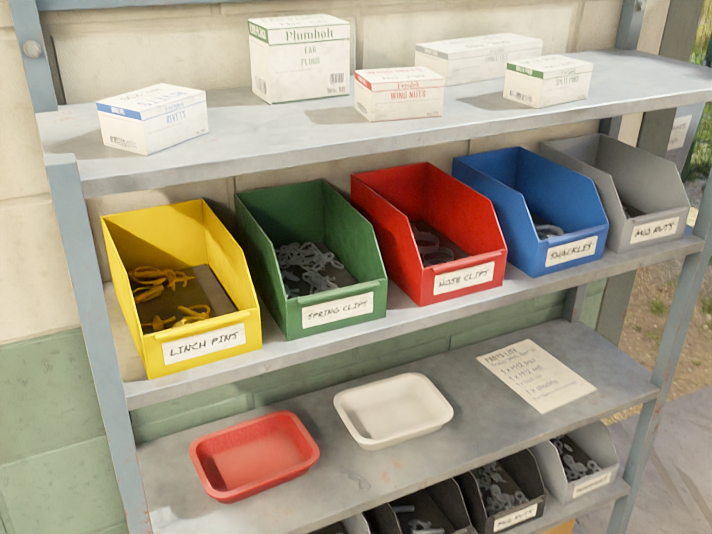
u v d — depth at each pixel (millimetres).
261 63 902
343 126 823
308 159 762
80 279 705
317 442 1207
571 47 1242
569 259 1077
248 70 990
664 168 1187
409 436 1200
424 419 1257
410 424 1244
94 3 847
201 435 1219
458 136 841
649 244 1155
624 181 1279
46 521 1193
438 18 1090
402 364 1418
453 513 1364
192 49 941
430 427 1210
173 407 1204
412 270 975
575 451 1553
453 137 839
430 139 824
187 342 827
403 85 827
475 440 1215
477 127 848
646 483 2245
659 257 1145
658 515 2129
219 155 727
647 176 1226
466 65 1003
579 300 1532
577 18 1218
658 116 1423
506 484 1464
